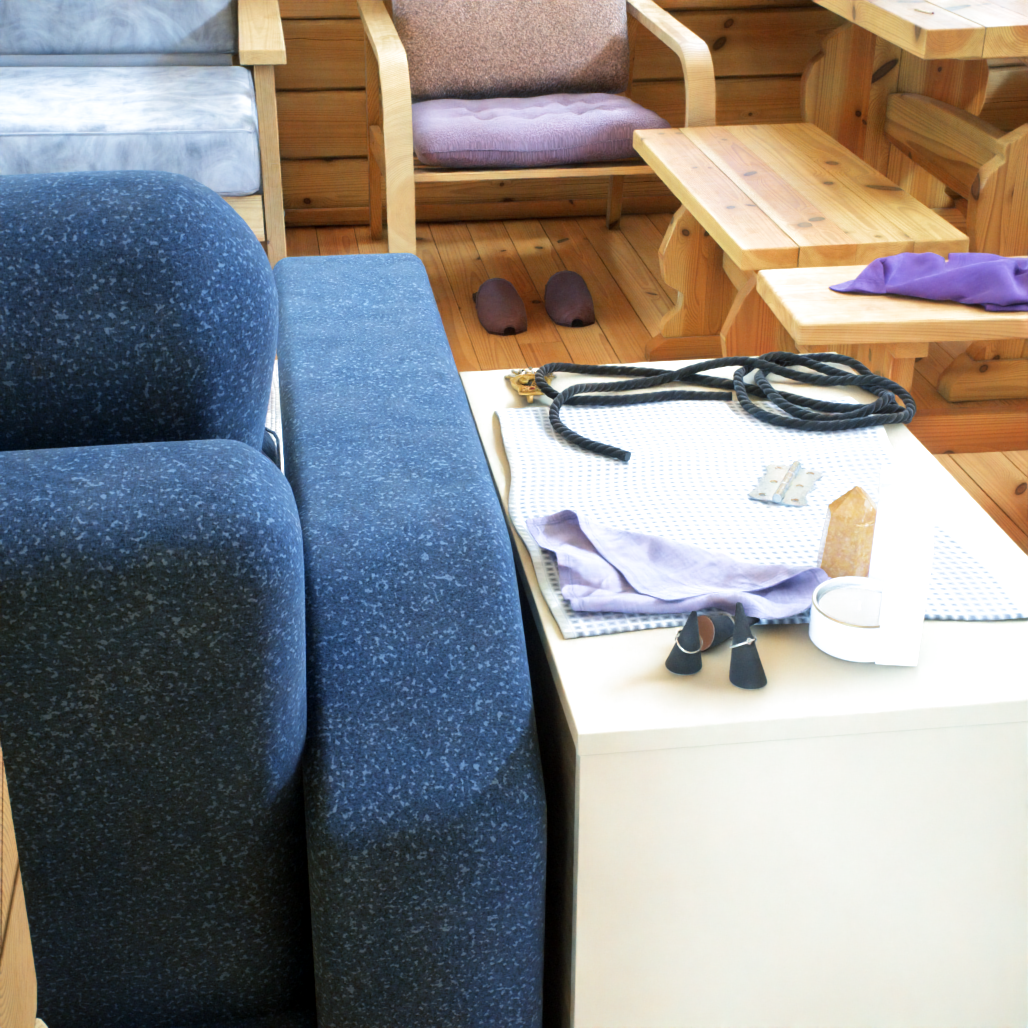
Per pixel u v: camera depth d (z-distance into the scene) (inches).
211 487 39.53
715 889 46.13
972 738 45.06
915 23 101.51
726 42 162.68
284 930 47.25
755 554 51.98
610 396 62.78
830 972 48.13
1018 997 49.62
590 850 44.88
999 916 48.08
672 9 160.67
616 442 59.93
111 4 140.94
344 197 163.85
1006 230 118.02
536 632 50.24
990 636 47.65
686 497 55.77
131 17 141.42
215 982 47.80
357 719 44.43
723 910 46.51
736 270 123.94
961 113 139.34
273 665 41.06
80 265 40.79
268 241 127.99
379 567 46.68
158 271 41.02
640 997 47.50
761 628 47.99
